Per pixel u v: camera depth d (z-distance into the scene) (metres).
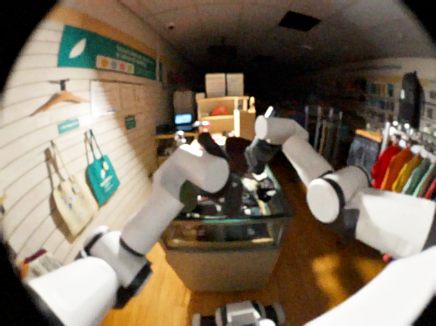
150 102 1.810
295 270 1.019
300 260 1.107
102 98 0.868
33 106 0.216
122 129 1.248
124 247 0.189
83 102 0.672
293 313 0.650
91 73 0.657
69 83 0.468
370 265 0.785
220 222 0.497
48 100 0.328
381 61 1.322
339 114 1.964
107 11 0.452
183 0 0.874
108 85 0.904
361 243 1.071
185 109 2.563
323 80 3.650
